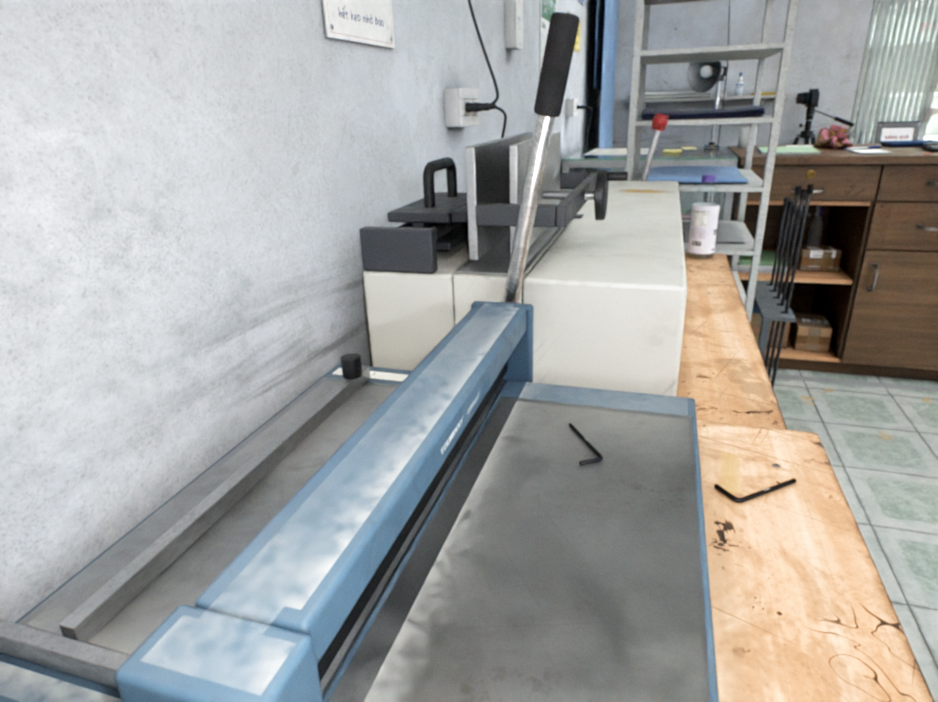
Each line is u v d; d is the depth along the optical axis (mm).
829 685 375
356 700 319
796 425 2190
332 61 790
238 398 663
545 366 749
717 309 1164
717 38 3563
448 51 1192
